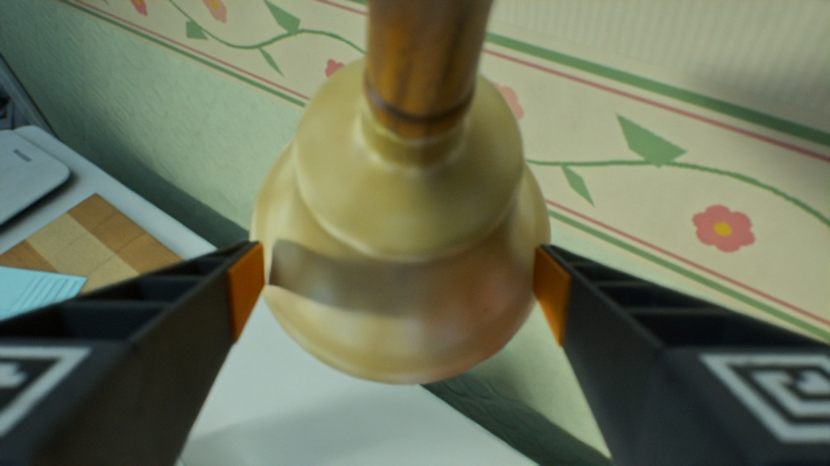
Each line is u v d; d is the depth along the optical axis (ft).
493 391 1.502
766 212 0.664
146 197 2.536
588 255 0.914
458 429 1.339
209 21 1.188
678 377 0.225
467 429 1.337
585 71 0.696
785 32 0.530
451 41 0.204
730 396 0.206
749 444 0.182
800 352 0.239
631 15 0.614
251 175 1.590
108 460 0.214
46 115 2.759
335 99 0.330
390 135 0.276
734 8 0.545
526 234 0.452
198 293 0.309
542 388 1.314
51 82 2.304
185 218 2.342
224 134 1.524
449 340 0.436
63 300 0.287
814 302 0.701
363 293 0.384
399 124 0.261
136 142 2.087
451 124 0.266
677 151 0.687
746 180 0.654
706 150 0.662
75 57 1.901
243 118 1.387
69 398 0.197
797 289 0.704
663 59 0.624
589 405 0.324
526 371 1.309
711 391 0.210
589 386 0.325
